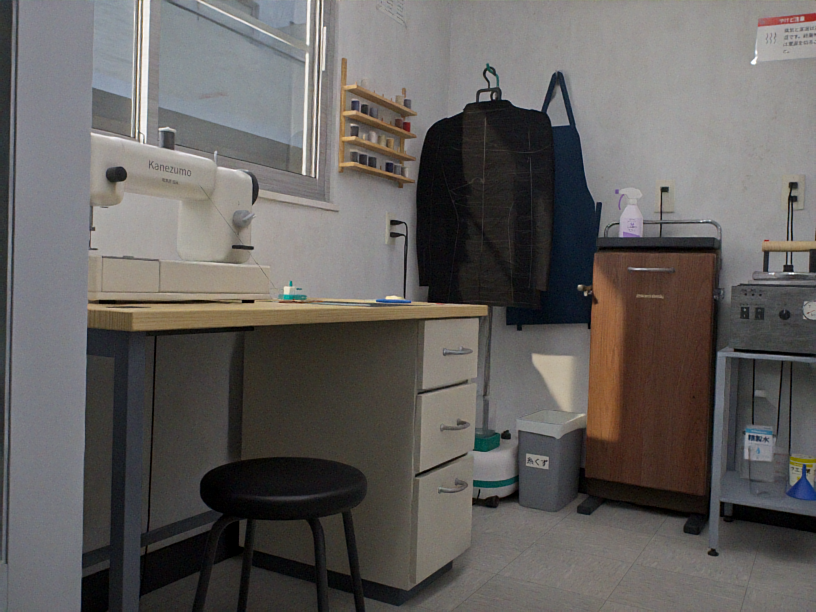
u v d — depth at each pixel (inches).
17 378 35.25
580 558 88.87
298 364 79.22
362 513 75.33
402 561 73.06
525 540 94.60
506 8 123.60
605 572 84.70
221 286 57.15
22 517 35.78
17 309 35.11
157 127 74.85
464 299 113.65
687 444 102.44
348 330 76.03
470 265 113.16
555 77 118.12
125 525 42.14
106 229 69.13
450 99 128.81
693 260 101.90
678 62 110.26
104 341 43.10
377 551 74.48
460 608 73.89
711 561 89.35
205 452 81.51
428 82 122.41
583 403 117.64
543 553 90.14
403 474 72.94
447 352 75.36
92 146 48.88
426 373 72.48
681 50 110.04
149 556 74.85
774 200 104.09
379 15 108.52
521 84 122.39
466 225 113.53
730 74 106.78
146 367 73.91
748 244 105.76
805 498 90.98
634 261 105.80
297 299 77.79
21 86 34.81
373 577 74.74
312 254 96.89
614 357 107.28
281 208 91.02
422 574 73.56
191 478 79.86
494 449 111.00
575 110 117.97
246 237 61.45
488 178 111.40
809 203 101.97
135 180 52.37
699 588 80.98
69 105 37.03
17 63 34.63
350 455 76.01
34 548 36.40
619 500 109.47
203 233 59.36
